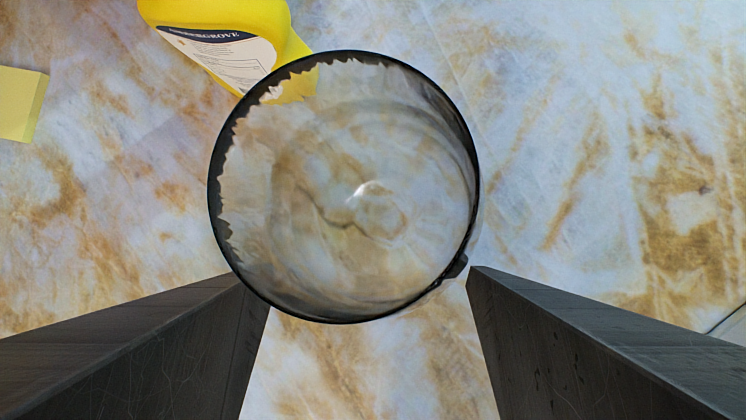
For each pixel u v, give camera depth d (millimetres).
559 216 314
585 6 330
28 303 354
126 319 60
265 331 329
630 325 60
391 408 312
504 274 105
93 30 377
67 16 382
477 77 333
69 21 381
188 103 358
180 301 72
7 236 363
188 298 74
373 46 346
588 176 315
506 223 318
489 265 316
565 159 318
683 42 318
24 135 364
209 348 74
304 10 356
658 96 316
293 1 358
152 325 57
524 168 321
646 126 314
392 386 313
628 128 316
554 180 317
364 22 349
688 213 304
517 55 331
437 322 315
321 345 323
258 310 106
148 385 54
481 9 339
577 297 78
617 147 315
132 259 348
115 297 346
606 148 316
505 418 88
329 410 317
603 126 318
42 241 359
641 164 312
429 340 314
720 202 303
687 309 297
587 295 305
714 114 310
